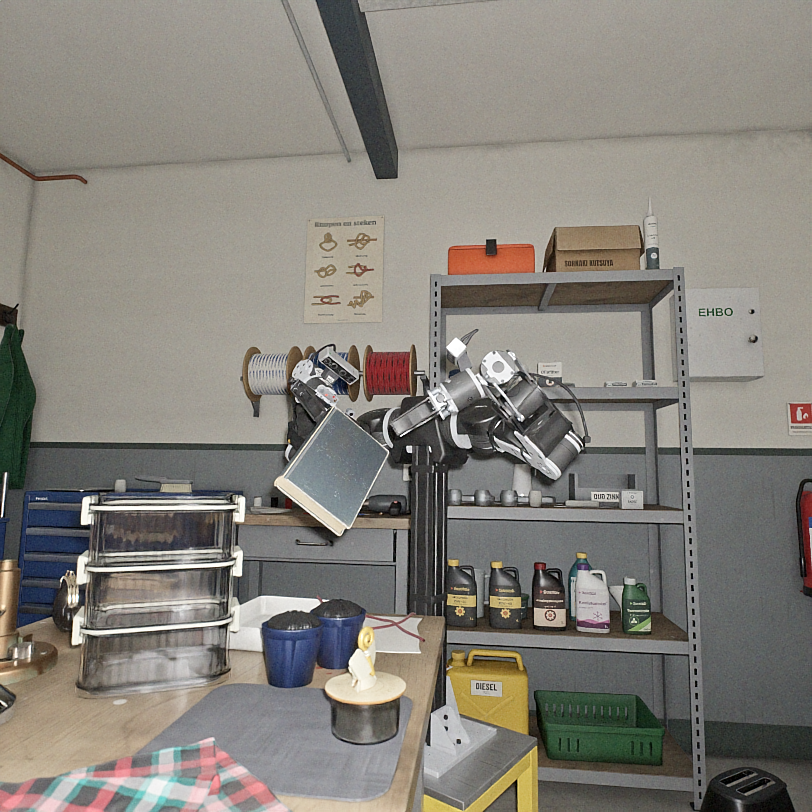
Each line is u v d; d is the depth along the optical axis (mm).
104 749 524
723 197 2368
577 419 2335
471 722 1298
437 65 2033
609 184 2437
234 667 750
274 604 1019
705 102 2208
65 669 729
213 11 1801
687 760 1877
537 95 2187
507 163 2506
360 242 2543
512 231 2466
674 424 2284
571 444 994
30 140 2530
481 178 2513
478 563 2314
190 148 2585
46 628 912
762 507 2204
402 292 2495
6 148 2596
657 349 2328
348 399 2468
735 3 1736
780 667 2128
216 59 2016
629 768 1823
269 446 2486
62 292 2711
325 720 590
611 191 2432
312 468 870
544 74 2070
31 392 2603
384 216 2549
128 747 529
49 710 605
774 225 2328
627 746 1854
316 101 2243
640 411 2307
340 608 759
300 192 2616
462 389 899
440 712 1205
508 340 2410
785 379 2251
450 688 1252
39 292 2727
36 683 680
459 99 2218
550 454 991
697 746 1774
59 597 911
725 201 2365
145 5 1779
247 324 2570
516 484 2226
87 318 2677
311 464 873
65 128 2438
